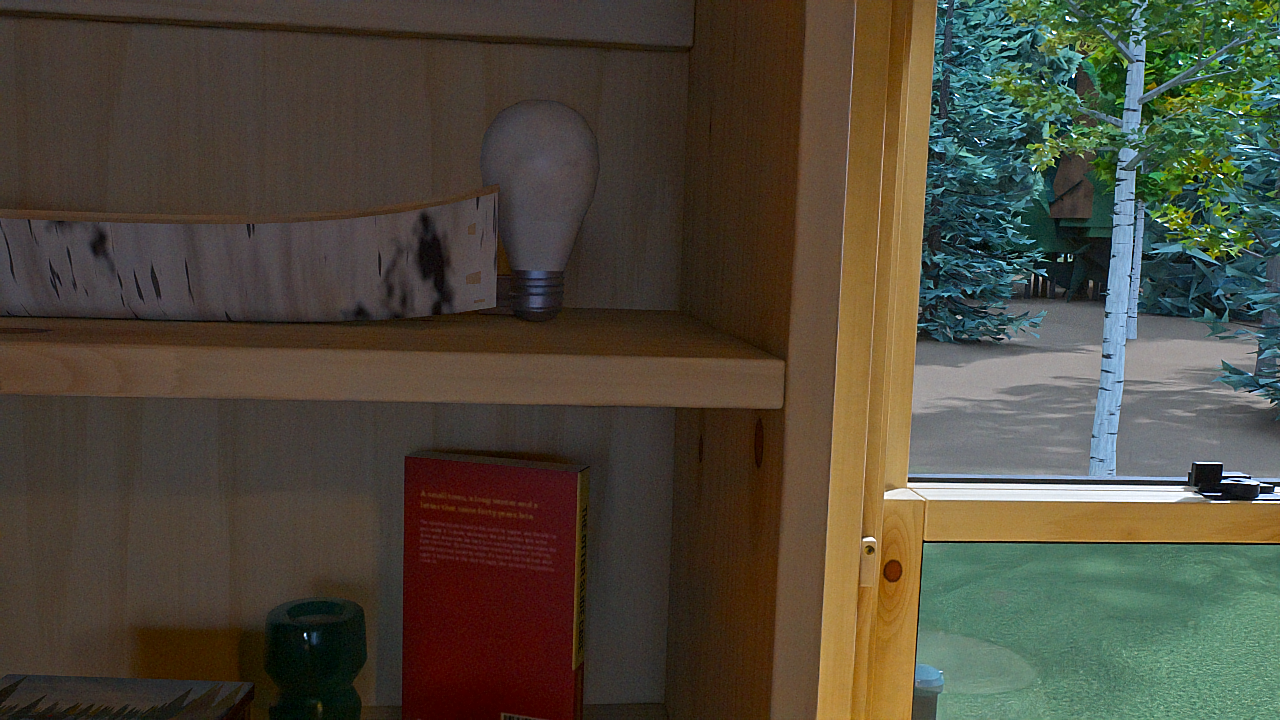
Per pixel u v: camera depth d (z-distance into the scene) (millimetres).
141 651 681
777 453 417
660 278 688
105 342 383
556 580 605
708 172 594
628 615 711
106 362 380
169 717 519
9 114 638
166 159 650
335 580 689
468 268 491
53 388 380
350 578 690
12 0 614
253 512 679
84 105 642
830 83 393
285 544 683
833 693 725
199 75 647
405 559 629
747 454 473
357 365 389
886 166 709
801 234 398
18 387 378
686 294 665
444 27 640
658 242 686
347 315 484
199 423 669
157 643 682
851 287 695
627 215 682
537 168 515
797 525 411
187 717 519
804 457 408
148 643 681
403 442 683
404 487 625
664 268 688
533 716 617
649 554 708
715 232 567
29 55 636
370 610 693
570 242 540
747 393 405
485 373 394
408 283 482
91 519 669
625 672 715
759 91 465
